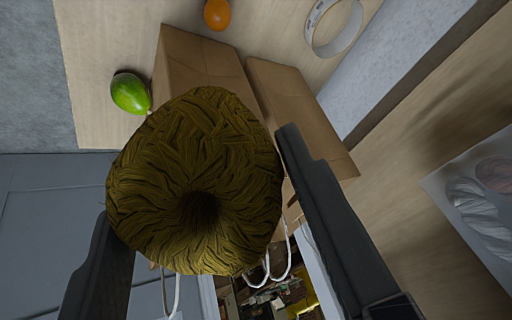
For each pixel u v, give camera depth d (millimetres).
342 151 368
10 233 1200
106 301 93
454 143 326
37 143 1398
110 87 342
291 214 480
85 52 324
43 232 1249
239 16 356
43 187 1353
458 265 324
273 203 101
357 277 61
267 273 288
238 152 88
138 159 88
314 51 431
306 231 588
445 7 352
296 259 3159
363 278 60
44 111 1263
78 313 85
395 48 410
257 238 105
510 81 285
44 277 1154
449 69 332
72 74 340
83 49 320
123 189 93
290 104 407
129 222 98
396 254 391
